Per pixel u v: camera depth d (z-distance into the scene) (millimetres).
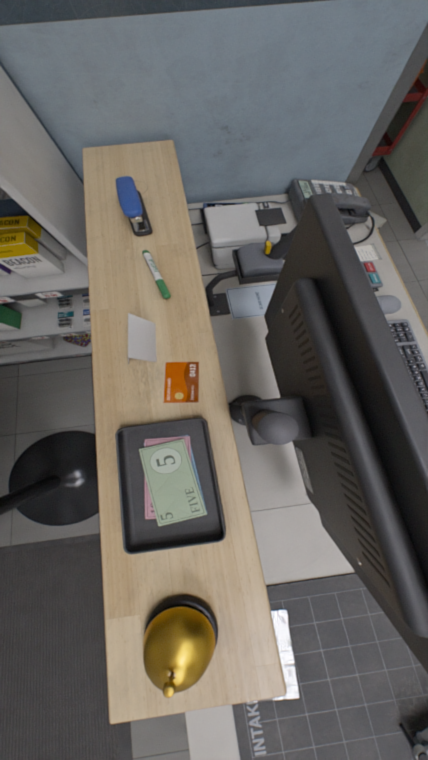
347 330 186
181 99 491
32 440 1393
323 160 661
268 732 395
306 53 447
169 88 472
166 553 318
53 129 515
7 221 586
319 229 196
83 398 1462
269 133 575
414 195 1738
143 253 442
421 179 1662
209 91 484
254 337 600
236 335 602
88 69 432
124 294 431
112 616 300
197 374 387
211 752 392
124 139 550
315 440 254
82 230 569
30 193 410
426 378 548
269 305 422
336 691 409
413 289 1664
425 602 149
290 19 404
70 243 506
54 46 401
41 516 1262
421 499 144
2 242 568
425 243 1774
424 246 1766
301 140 601
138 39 405
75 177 592
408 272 1704
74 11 369
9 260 617
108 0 363
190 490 331
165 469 338
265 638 293
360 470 174
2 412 1440
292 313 240
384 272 652
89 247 461
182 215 482
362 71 482
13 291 688
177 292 432
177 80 462
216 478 326
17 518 1280
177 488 331
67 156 571
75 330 1036
